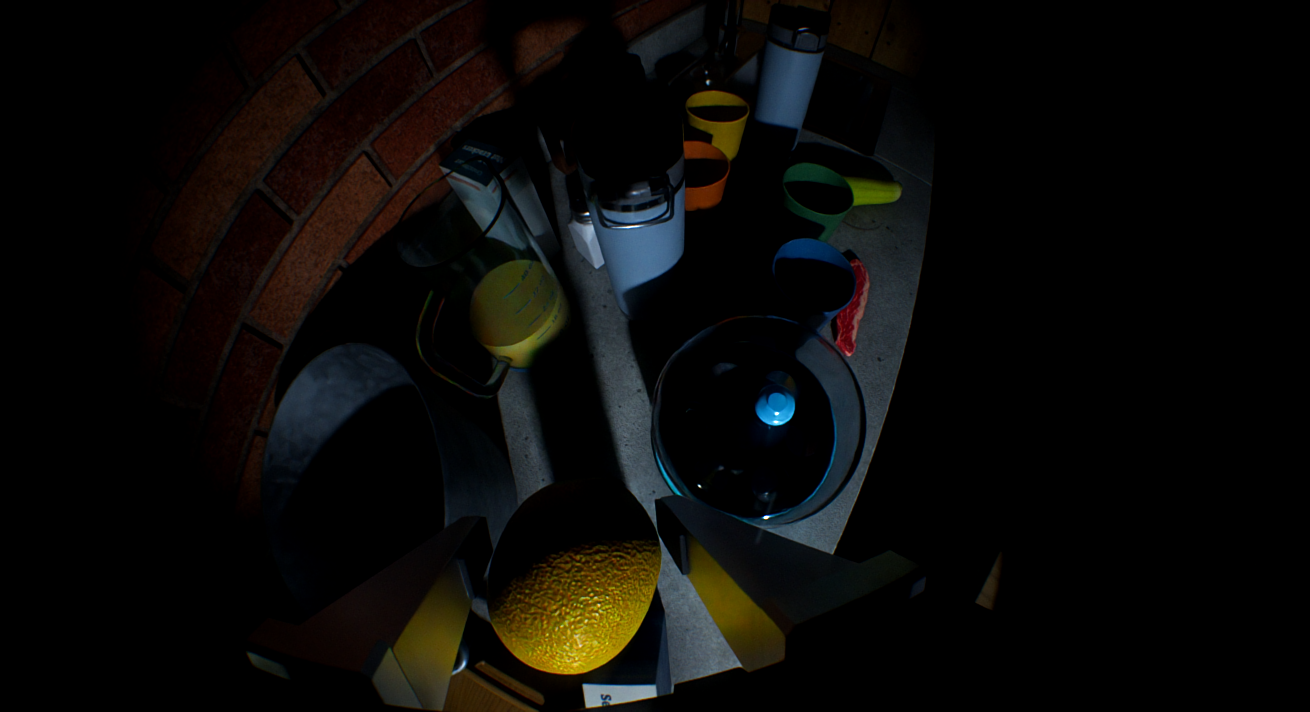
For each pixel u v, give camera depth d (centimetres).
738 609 6.6
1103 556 106.9
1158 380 65.0
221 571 18.1
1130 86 23.4
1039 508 119.9
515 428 40.6
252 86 10.0
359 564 27.9
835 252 34.2
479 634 33.0
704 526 10.0
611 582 9.7
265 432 26.3
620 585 9.8
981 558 41.7
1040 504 107.4
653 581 11.0
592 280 46.4
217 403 18.5
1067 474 124.0
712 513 11.0
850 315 44.1
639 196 22.2
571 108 35.4
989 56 50.5
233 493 21.6
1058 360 117.8
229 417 20.4
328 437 29.1
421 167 35.1
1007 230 92.0
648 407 41.5
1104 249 66.7
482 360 43.0
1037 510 119.7
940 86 67.6
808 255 36.4
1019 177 74.2
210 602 14.4
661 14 55.5
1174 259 42.7
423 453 38.7
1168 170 28.3
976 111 66.9
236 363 20.3
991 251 103.4
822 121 82.2
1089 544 110.7
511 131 44.3
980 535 118.4
